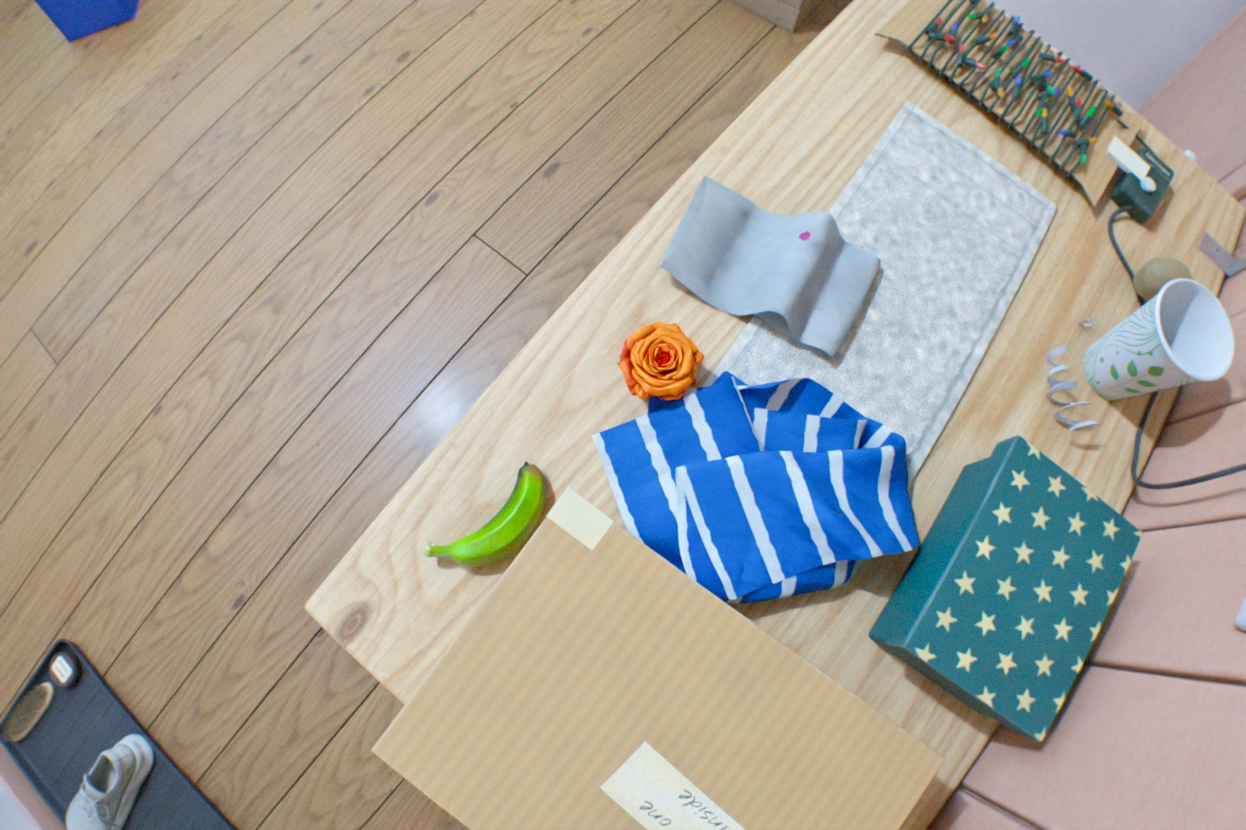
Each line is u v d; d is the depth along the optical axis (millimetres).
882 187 548
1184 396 512
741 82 1468
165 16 1541
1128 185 535
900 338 519
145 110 1468
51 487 1261
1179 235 550
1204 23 990
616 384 514
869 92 576
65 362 1322
